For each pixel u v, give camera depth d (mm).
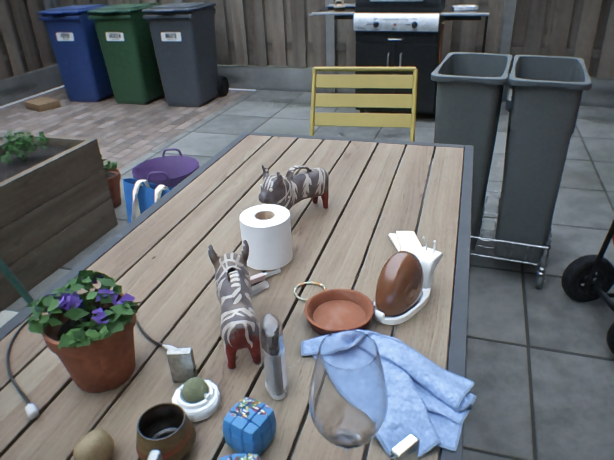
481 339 1902
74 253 2517
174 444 619
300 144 1700
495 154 3571
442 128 2001
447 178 1411
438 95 1953
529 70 2206
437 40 3942
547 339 1887
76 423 705
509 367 1768
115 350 726
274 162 1570
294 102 4963
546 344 1863
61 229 2416
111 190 2929
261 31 5158
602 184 3080
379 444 660
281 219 1011
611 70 4387
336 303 916
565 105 1795
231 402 731
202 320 899
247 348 831
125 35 4751
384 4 3926
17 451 666
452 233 1141
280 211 1042
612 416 1564
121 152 3865
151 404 732
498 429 1541
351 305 910
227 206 1300
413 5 3867
